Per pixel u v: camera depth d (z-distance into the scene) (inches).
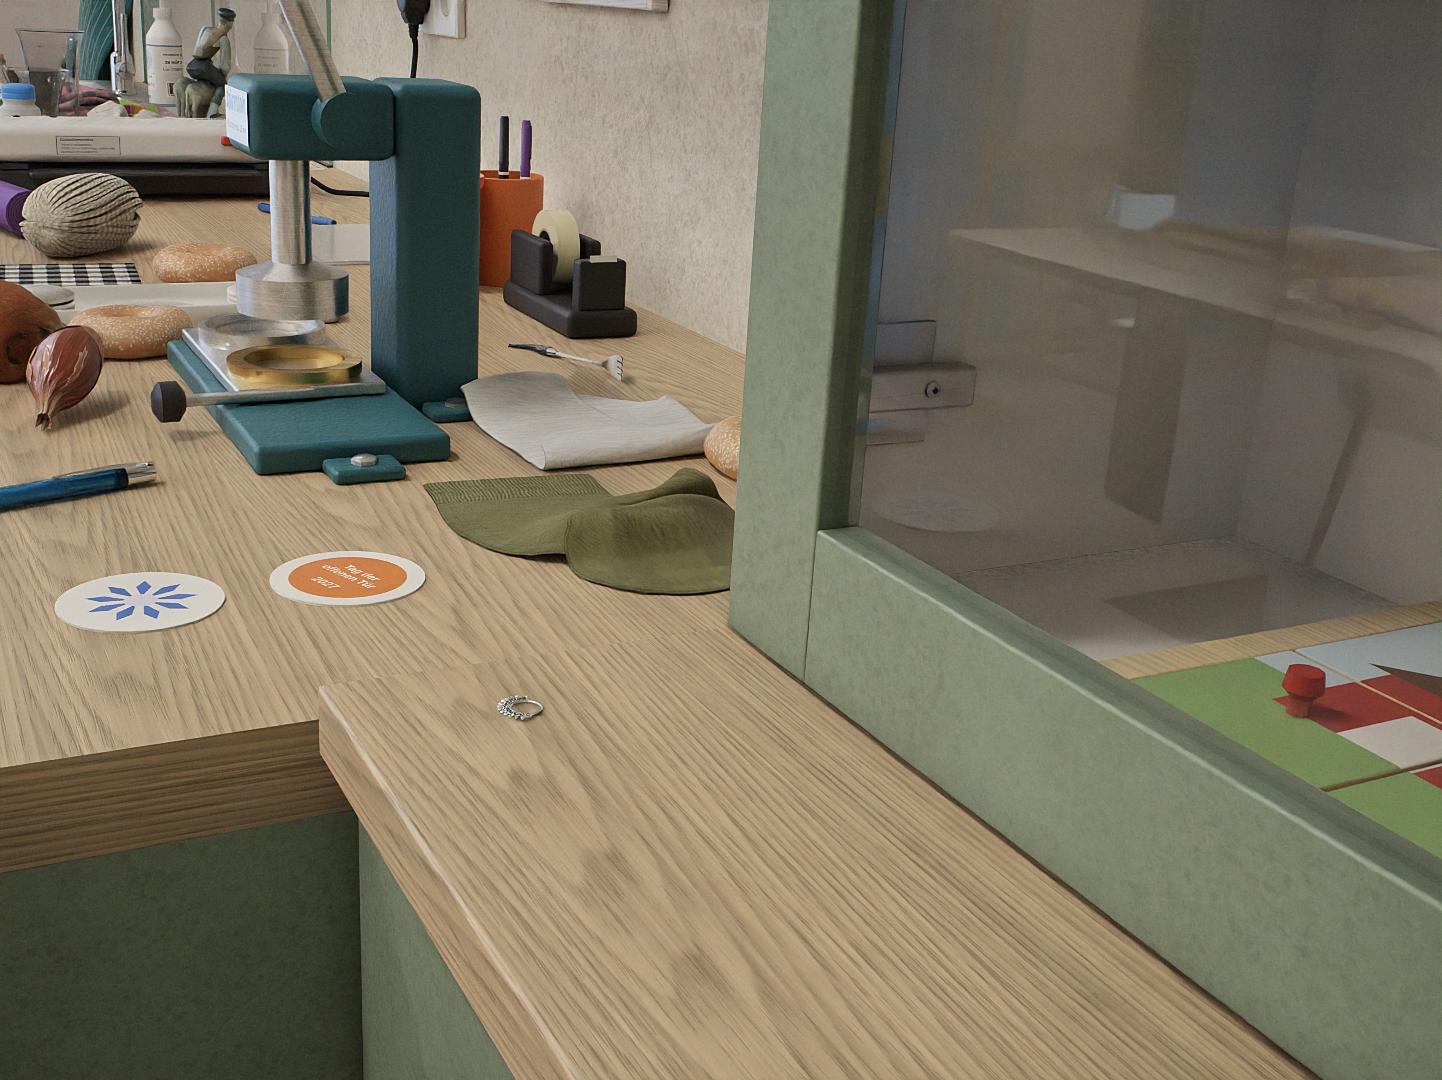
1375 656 22.39
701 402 42.04
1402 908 13.89
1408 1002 13.93
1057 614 24.33
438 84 37.25
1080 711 17.51
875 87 20.40
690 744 21.18
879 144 20.70
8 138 68.22
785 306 22.29
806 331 21.86
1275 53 25.52
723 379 44.69
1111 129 24.46
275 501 32.22
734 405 41.94
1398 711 20.62
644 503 30.81
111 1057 23.16
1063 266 24.87
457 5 66.16
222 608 26.72
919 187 23.17
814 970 16.41
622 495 31.41
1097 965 16.80
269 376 37.32
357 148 35.65
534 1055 15.47
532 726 21.41
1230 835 15.67
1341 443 26.36
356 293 53.47
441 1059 20.26
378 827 19.99
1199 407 27.23
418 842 18.45
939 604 19.73
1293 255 26.85
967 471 25.28
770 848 18.72
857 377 21.70
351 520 31.38
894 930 17.21
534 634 26.46
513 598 27.94
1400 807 18.05
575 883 17.73
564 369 44.71
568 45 57.29
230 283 50.38
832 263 21.09
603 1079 14.57
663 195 51.73
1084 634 23.61
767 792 20.03
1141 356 26.23
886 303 23.54
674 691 22.75
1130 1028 15.78
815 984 16.18
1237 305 26.89
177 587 27.37
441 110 37.17
